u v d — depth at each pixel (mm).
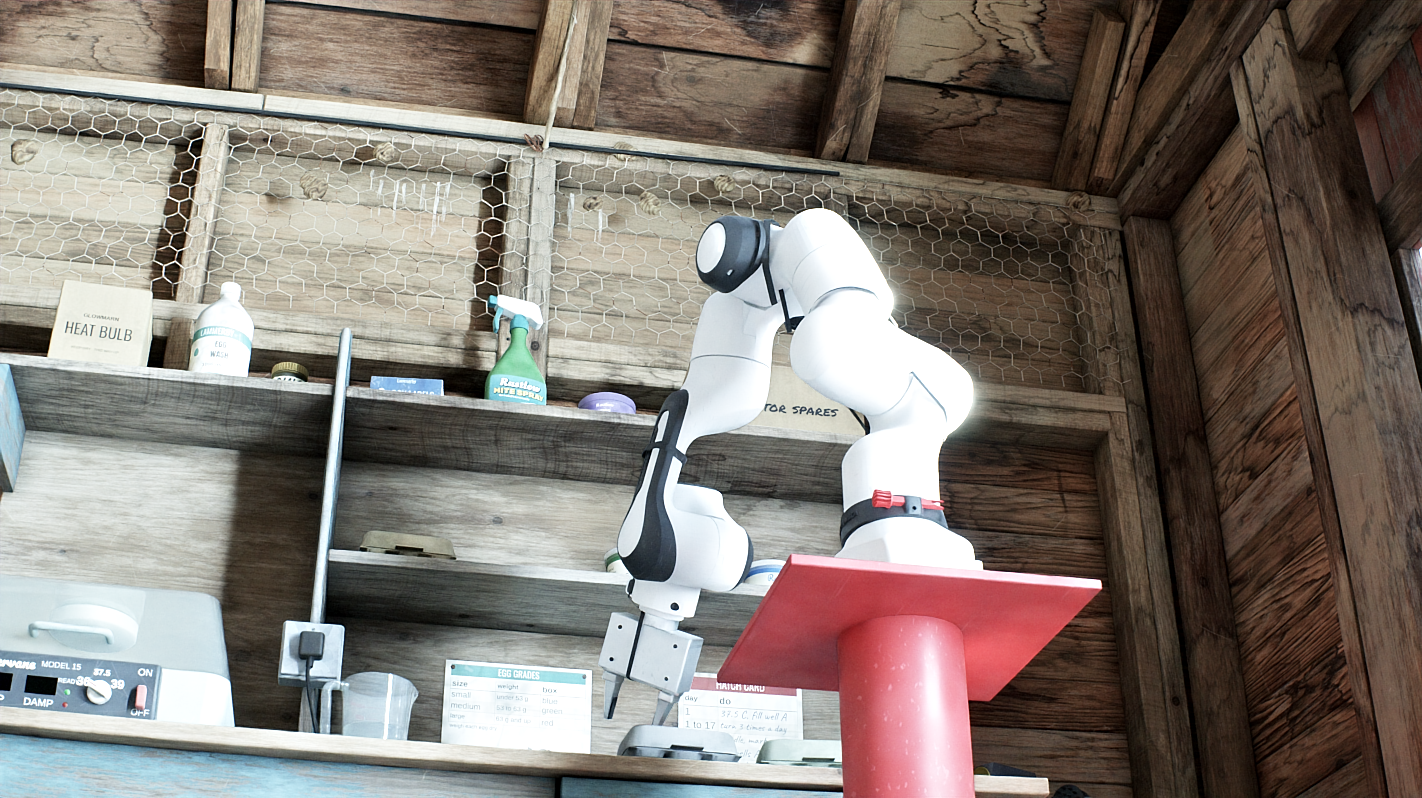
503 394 2983
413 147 3404
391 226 3394
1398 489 2568
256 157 3410
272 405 2849
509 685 2871
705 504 2387
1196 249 3489
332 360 3149
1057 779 3103
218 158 3285
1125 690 3195
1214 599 3188
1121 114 3576
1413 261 2809
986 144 3708
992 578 1826
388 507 2986
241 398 2829
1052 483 3414
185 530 2889
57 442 2917
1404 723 2445
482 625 2900
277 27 3419
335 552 2689
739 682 2068
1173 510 3279
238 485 2949
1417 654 2436
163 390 2804
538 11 3471
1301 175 2903
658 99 3579
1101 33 3537
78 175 3309
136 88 3322
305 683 2556
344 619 2871
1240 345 3267
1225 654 3135
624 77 3550
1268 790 2990
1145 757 3080
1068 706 3180
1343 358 2720
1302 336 2872
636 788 2220
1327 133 2911
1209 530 3261
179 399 2830
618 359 3243
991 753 3103
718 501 2408
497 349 3206
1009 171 3743
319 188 3277
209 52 3298
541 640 2924
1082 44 3633
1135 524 3297
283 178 3398
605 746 2856
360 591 2781
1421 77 2823
